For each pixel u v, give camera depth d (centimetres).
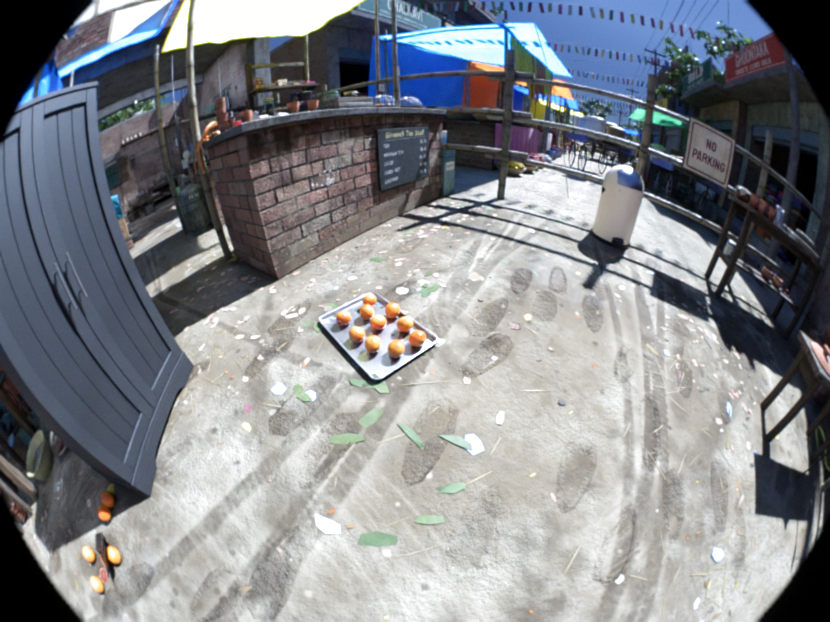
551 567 43.7
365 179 169.0
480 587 42.4
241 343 104.4
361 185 168.3
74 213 29.4
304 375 92.6
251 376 91.0
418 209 227.3
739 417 60.5
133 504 42.5
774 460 35.9
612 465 62.6
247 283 142.0
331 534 52.7
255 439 71.8
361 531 54.0
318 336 108.1
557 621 31.4
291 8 130.3
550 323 112.7
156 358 70.5
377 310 120.5
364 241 177.2
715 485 44.9
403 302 124.9
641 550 39.9
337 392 87.4
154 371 68.3
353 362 97.7
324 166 138.5
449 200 248.4
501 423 77.6
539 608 35.5
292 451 70.1
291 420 78.2
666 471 56.1
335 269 149.2
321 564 46.1
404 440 74.7
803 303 64.0
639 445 65.6
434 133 208.9
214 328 111.8
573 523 51.8
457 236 181.5
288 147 113.9
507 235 184.8
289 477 63.8
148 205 422.1
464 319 115.4
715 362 86.5
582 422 75.6
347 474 66.1
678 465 56.2
